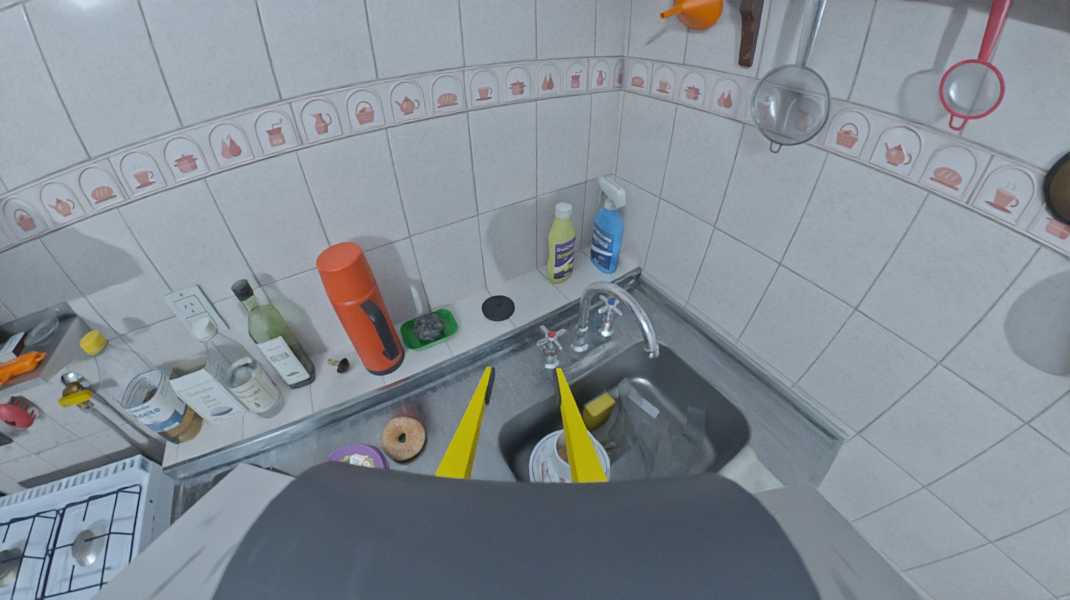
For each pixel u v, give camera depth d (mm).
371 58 472
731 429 582
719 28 498
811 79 400
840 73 361
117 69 292
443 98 564
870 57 319
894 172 335
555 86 665
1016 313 220
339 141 509
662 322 775
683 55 582
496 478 503
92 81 278
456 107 585
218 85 376
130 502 399
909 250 338
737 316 652
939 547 290
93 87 282
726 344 680
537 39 594
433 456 536
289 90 433
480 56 558
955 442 289
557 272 828
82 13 238
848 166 392
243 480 56
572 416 133
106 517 362
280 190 493
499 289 846
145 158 358
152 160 364
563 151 760
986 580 206
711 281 694
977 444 260
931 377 325
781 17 403
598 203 911
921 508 328
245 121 418
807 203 466
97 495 379
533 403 623
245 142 431
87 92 280
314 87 450
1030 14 147
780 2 394
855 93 352
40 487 335
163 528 411
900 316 362
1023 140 190
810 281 492
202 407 484
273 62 403
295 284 580
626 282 875
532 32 582
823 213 445
